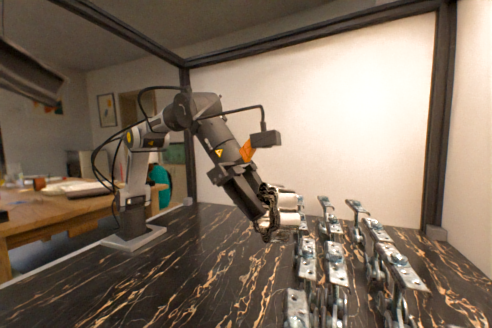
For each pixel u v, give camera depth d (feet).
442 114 2.047
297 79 2.652
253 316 1.207
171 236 2.262
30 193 4.550
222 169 0.825
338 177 2.581
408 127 2.245
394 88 2.257
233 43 9.428
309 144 2.679
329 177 2.624
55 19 8.287
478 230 1.609
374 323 1.151
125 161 13.539
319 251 1.875
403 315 1.131
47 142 12.379
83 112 14.115
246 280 1.507
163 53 2.808
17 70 0.569
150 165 4.707
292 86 2.687
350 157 2.500
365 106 2.381
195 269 1.657
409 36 2.161
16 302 1.374
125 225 2.144
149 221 2.738
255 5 7.679
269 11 8.042
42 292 1.476
